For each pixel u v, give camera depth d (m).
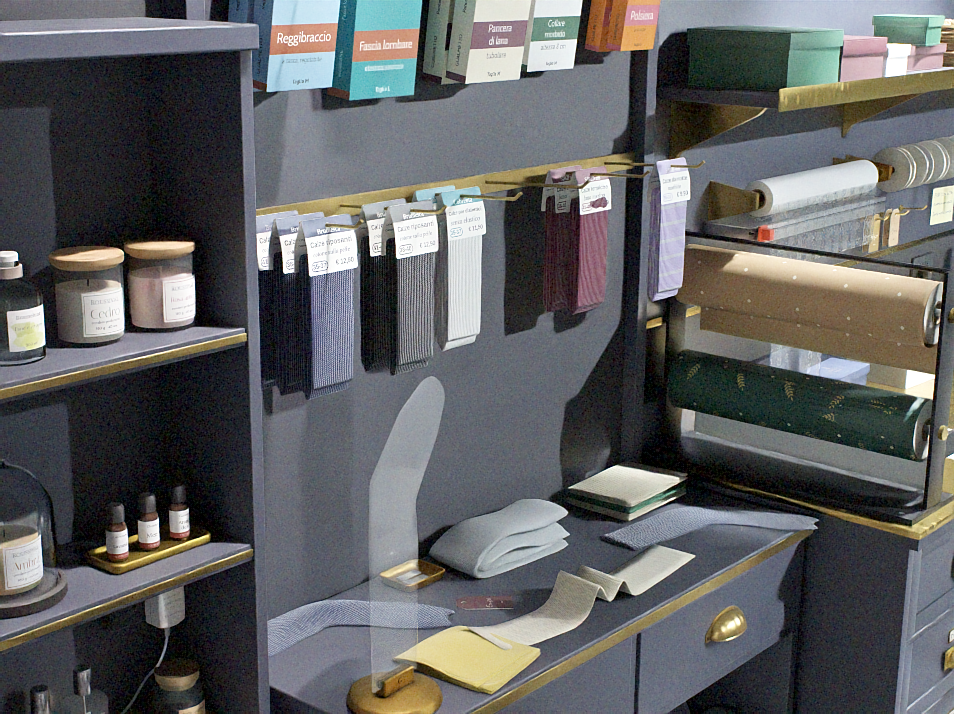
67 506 1.874
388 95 2.131
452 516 2.483
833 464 2.775
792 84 2.632
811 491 2.671
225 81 1.753
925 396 3.304
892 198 3.544
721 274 2.742
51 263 1.701
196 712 1.950
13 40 1.488
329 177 2.134
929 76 2.989
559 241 2.478
